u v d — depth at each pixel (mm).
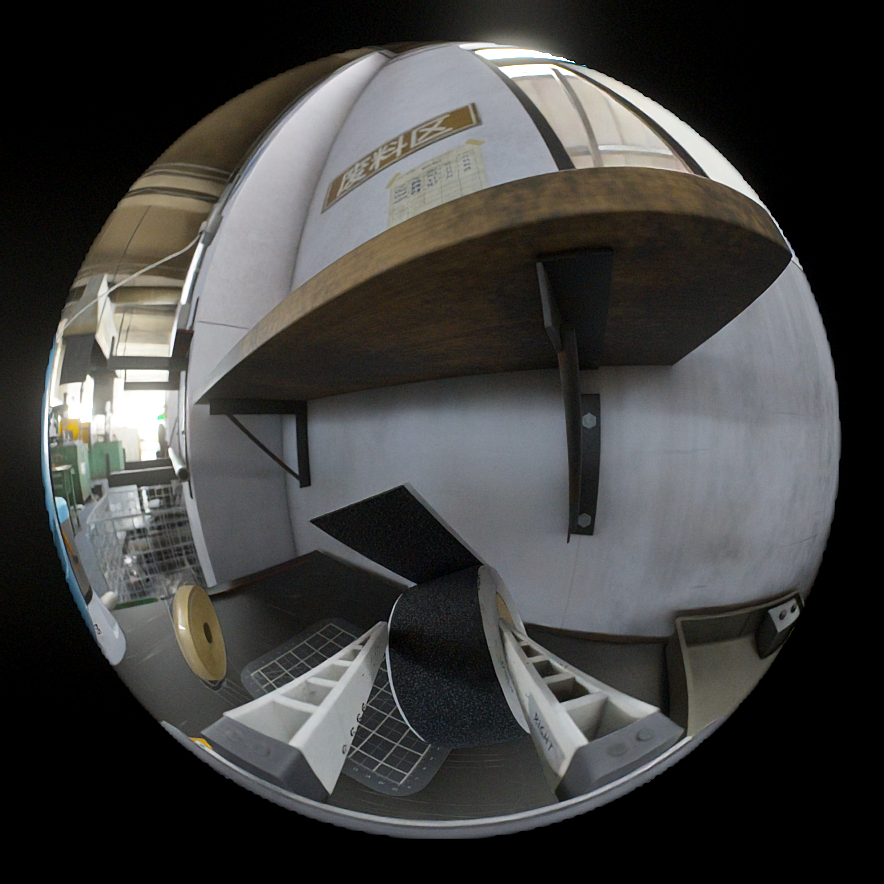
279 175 437
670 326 116
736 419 164
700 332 110
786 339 98
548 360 239
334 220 489
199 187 1686
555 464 283
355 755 102
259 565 527
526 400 297
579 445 152
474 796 62
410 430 387
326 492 514
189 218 2609
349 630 282
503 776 82
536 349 204
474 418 333
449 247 76
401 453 399
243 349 179
